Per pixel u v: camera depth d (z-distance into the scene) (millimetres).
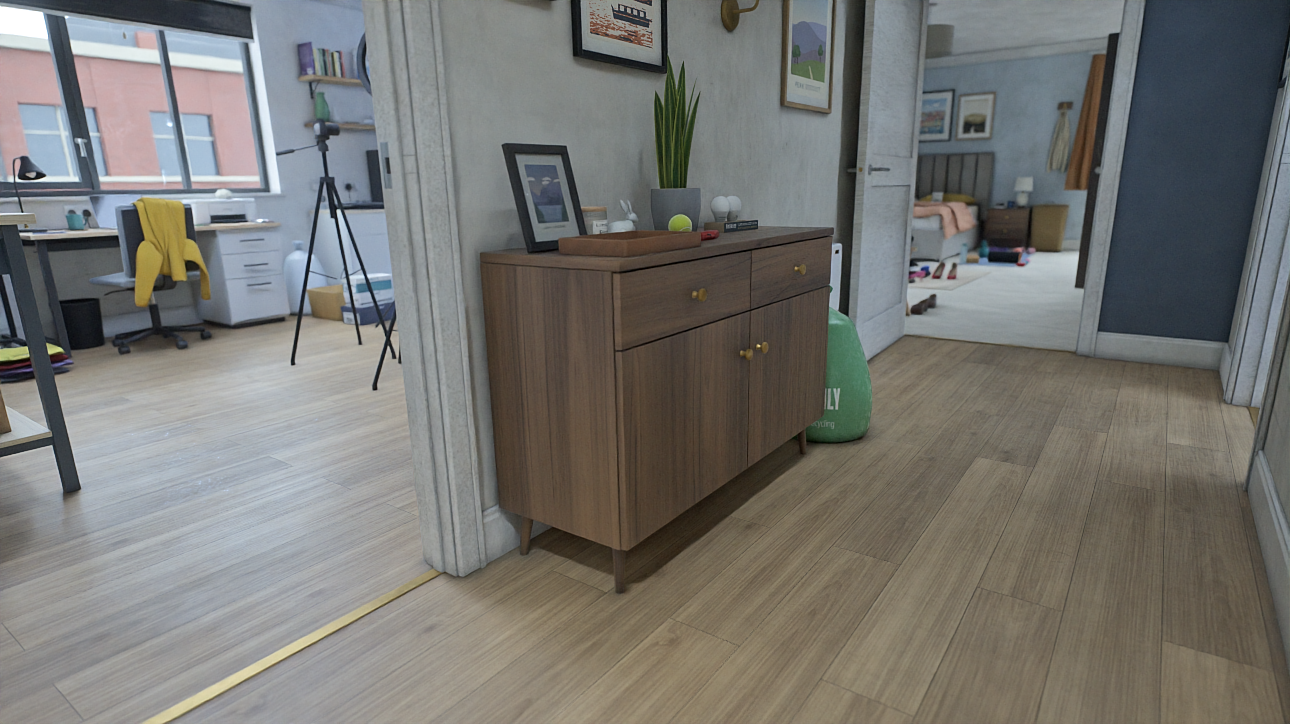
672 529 1995
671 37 2197
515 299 1627
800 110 3006
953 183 9914
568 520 1685
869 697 1330
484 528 1807
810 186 3194
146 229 4178
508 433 1746
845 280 3715
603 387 1525
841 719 1277
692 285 1669
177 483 2382
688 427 1742
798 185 3090
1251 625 1519
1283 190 2739
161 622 1608
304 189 5896
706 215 2505
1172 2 3319
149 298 4185
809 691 1349
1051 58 9044
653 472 1640
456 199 1617
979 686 1353
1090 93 8742
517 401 1700
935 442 2616
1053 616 1564
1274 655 1423
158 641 1540
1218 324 3479
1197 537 1893
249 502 2224
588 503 1632
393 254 1632
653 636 1523
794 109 2958
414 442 1749
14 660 1486
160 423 3014
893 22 3463
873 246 3658
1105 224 3644
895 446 2585
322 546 1939
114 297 4919
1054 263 8014
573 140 1904
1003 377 3455
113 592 1734
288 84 5677
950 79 9774
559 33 1809
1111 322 3739
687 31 2262
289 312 5344
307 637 1537
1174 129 3415
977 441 2618
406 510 2147
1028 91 9268
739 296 1866
